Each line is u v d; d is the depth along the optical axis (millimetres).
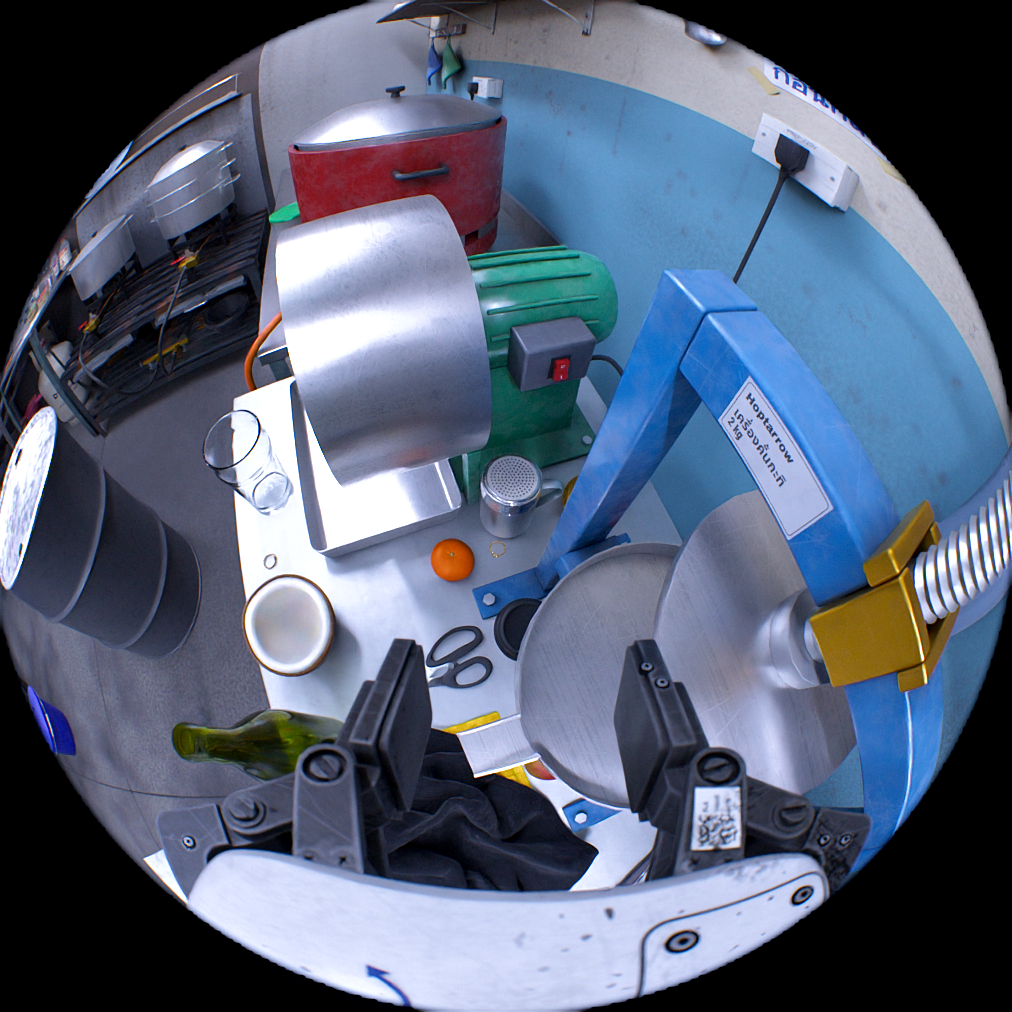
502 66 627
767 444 132
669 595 160
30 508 389
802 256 326
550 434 622
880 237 203
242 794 56
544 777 381
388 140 476
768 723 135
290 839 56
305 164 500
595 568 370
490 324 398
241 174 1148
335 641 477
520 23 431
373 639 483
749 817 51
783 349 136
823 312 336
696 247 485
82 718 728
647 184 505
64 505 480
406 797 79
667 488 788
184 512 1169
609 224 646
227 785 803
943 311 163
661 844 62
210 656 977
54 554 444
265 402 630
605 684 324
